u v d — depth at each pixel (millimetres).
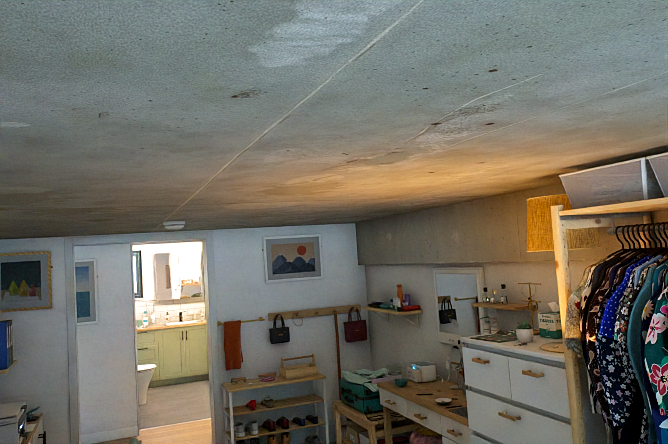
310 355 5339
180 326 8734
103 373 6137
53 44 789
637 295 2115
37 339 4752
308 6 719
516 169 2433
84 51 820
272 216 4167
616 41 927
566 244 2465
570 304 2357
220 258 5308
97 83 962
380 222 5257
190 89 1026
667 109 1461
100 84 968
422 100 1205
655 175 2093
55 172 1778
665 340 1984
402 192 3071
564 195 2633
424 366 4366
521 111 1369
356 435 4931
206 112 1188
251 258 5407
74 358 4827
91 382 6091
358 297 5744
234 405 5246
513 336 3123
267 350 5389
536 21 819
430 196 3413
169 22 740
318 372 5362
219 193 2581
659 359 1972
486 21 806
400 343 5141
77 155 1542
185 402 7533
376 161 1969
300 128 1390
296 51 871
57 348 4796
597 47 950
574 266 3187
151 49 827
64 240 4872
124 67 894
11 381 4667
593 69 1071
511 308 3459
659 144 2020
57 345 4797
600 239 2922
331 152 1740
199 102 1111
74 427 4787
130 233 5058
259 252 5437
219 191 2509
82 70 896
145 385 7605
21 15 697
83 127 1248
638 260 2259
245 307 5351
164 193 2455
